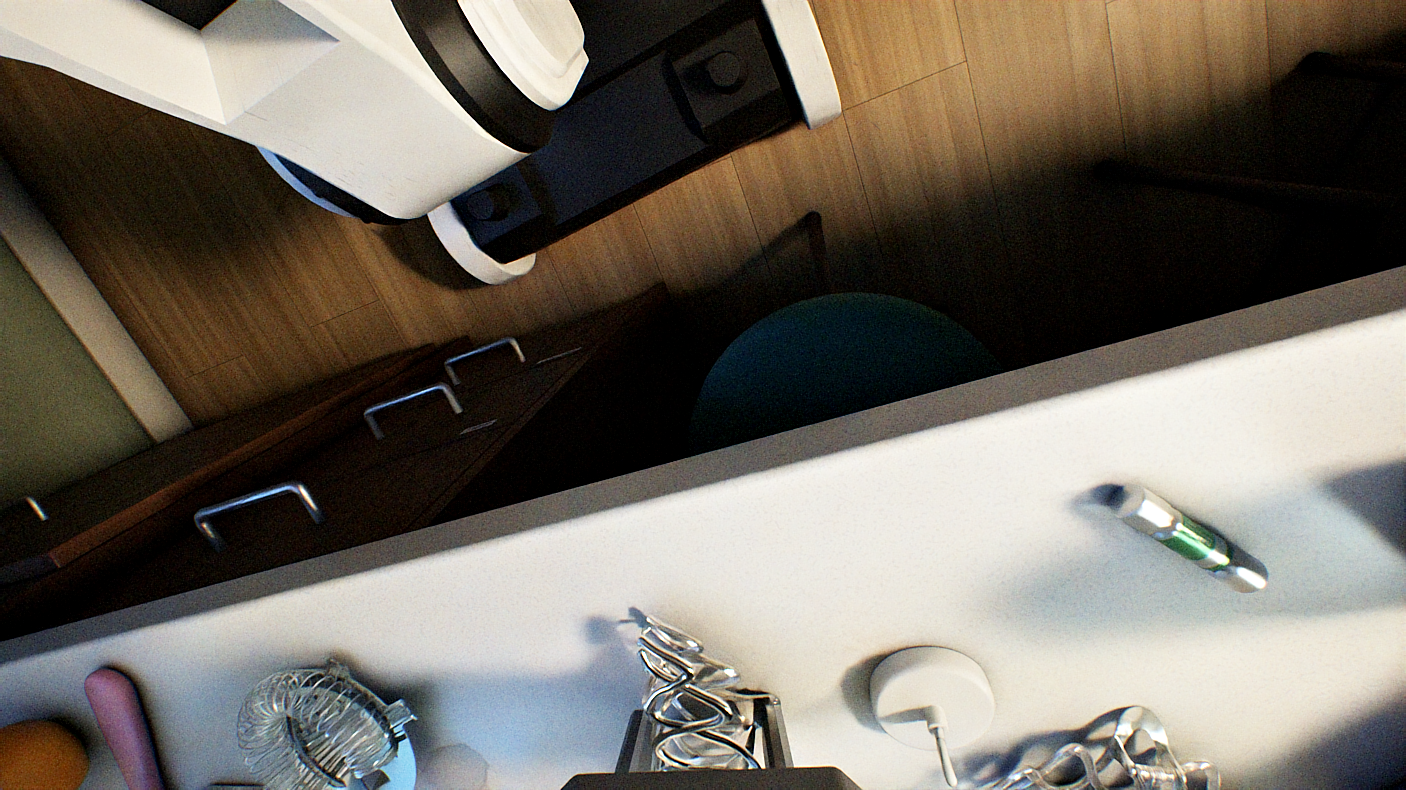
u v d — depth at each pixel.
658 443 0.762
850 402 0.536
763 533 0.232
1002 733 0.251
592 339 0.742
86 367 1.145
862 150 0.885
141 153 1.065
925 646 0.239
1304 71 0.767
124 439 1.169
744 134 0.731
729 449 0.253
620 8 0.713
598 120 0.743
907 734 0.245
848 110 0.868
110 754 0.365
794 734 0.269
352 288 1.102
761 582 0.241
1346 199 0.530
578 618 0.263
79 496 0.810
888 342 0.510
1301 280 0.860
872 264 0.943
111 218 1.125
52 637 0.360
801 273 0.966
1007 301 0.933
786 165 0.908
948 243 0.915
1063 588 0.220
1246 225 0.845
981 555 0.221
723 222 0.955
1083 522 0.209
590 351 0.674
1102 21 0.784
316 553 0.385
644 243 0.987
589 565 0.251
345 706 0.282
